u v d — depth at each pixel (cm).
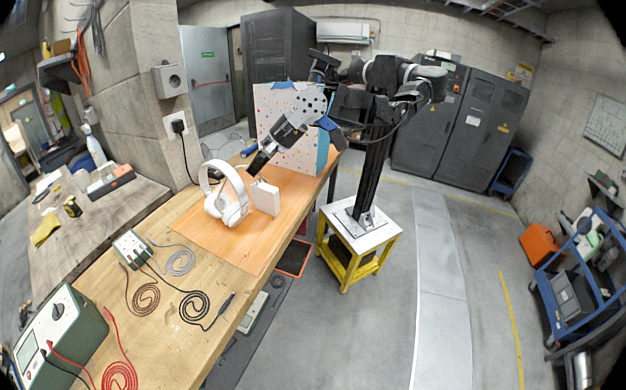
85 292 25.5
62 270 27.3
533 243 113.3
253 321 75.2
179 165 56.4
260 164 37.3
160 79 36.8
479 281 107.7
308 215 123.5
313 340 86.6
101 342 18.9
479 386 53.0
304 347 83.4
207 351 23.7
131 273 32.6
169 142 50.2
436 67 40.1
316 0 203.7
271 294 91.1
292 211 52.5
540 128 136.1
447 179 214.8
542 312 73.2
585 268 43.6
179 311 28.1
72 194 54.4
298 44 201.5
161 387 17.2
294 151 65.5
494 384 50.5
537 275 85.7
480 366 61.8
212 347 24.4
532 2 50.4
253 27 198.2
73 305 16.9
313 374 72.2
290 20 169.6
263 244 42.9
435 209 176.9
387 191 200.7
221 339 25.9
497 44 141.9
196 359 22.3
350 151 284.1
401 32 193.7
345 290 105.4
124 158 68.8
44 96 149.5
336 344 84.7
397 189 204.8
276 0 212.3
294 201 56.0
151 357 20.5
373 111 34.7
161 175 58.2
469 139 173.7
